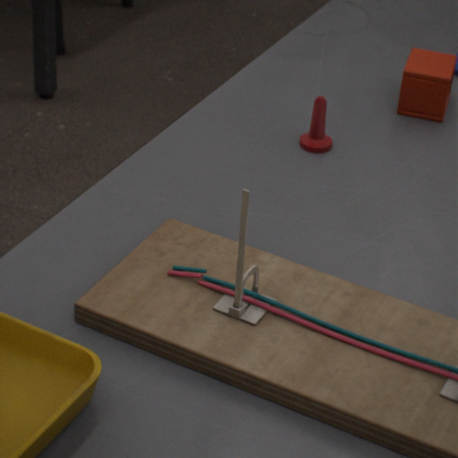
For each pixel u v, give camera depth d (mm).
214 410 399
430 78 575
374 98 604
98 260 469
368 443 390
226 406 401
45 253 470
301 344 418
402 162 550
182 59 2327
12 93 2162
